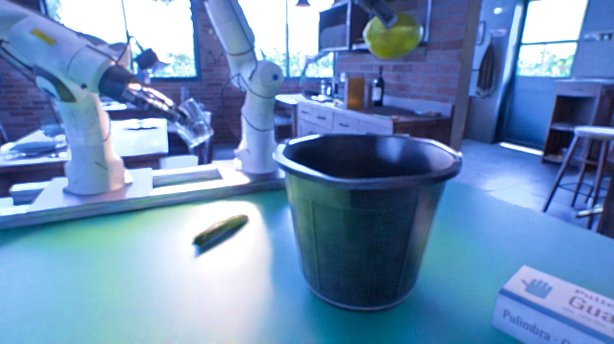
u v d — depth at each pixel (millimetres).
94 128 961
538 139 4908
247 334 537
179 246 796
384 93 2692
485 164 4323
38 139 2049
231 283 662
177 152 4776
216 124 5212
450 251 785
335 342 523
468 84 2041
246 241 821
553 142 4348
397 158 729
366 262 530
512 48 5012
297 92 5592
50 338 529
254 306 600
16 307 596
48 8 4106
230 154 4697
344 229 511
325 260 555
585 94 3812
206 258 747
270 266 719
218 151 4857
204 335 535
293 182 549
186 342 522
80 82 674
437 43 2124
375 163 755
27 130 4306
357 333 541
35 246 793
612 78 3868
